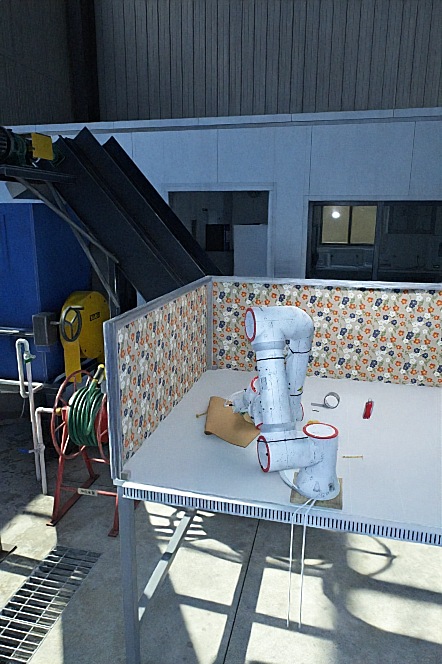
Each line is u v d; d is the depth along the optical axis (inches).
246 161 190.61
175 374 90.82
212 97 345.89
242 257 235.82
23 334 133.74
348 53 319.23
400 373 104.09
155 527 110.00
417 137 174.53
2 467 135.81
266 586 92.64
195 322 101.88
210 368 113.56
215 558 100.14
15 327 138.43
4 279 135.67
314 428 62.02
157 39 345.24
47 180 109.72
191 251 138.99
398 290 100.33
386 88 318.61
